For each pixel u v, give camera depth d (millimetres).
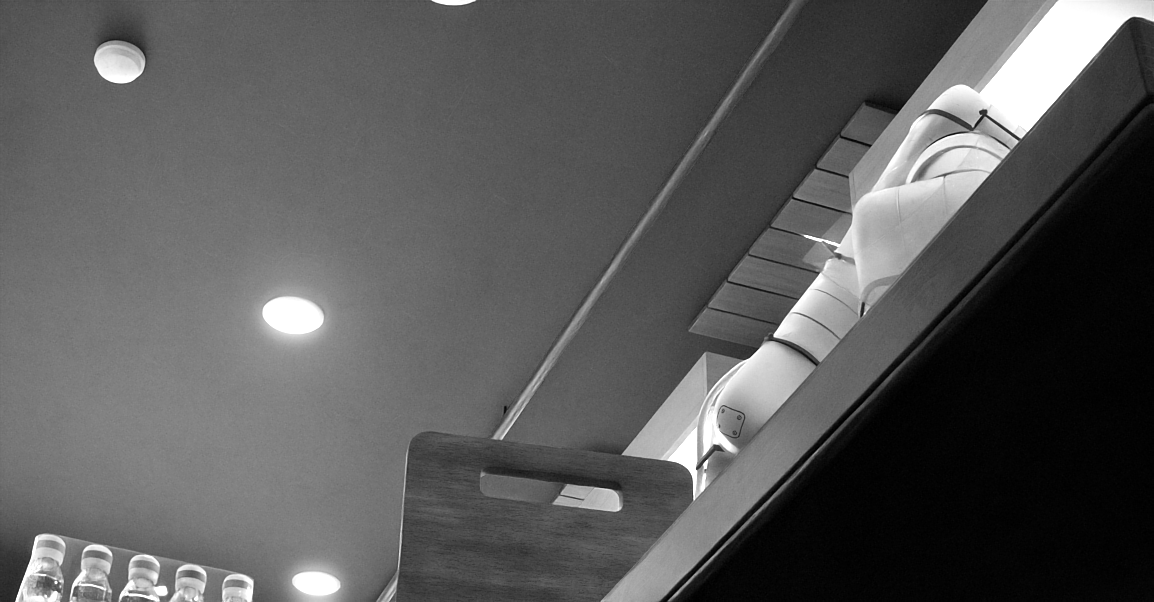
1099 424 703
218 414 5029
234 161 4131
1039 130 617
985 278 634
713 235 4331
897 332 685
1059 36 3338
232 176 4175
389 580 5838
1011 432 708
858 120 3961
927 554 792
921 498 751
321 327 4671
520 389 4894
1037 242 610
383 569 5775
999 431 708
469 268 4454
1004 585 817
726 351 4731
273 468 5266
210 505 5459
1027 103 3494
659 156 4098
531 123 4013
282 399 4958
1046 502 754
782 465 756
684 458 4609
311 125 4027
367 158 4118
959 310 647
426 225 4317
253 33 3786
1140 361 666
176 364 4826
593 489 5044
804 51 3809
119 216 4303
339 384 4890
